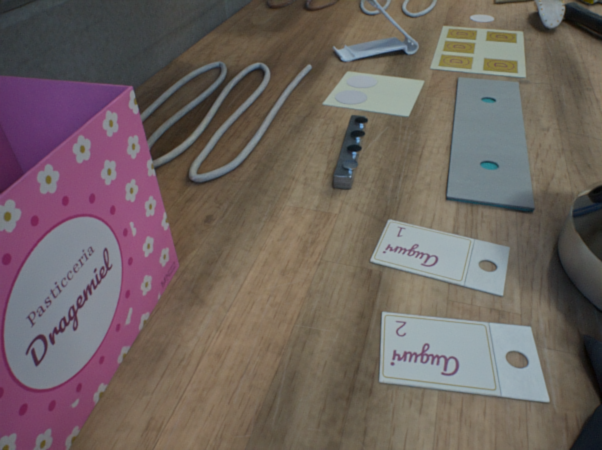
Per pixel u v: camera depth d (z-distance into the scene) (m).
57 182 0.191
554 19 0.618
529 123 0.445
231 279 0.300
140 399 0.239
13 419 0.184
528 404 0.232
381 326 0.269
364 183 0.377
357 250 0.318
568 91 0.494
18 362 0.183
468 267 0.302
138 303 0.265
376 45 0.585
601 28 0.595
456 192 0.359
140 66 0.561
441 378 0.242
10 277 0.174
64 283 0.203
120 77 0.530
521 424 0.225
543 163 0.393
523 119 0.451
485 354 0.253
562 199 0.356
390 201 0.358
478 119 0.445
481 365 0.248
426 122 0.450
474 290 0.289
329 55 0.585
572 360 0.251
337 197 0.363
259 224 0.341
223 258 0.315
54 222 0.193
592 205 0.291
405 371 0.246
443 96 0.492
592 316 0.272
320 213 0.349
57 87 0.243
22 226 0.176
